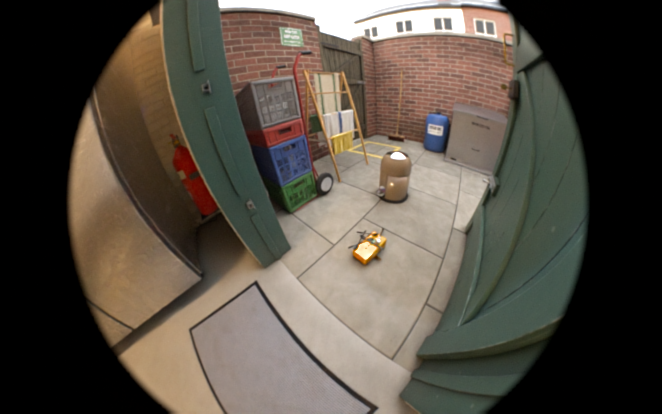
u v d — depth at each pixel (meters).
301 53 0.702
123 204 0.253
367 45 1.762
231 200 0.540
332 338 0.487
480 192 1.073
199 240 1.023
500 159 0.443
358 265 0.763
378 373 0.341
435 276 0.622
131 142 0.339
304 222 1.084
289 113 0.850
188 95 0.284
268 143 0.831
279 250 0.835
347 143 1.504
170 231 0.543
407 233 0.881
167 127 0.704
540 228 0.121
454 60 1.168
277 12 0.762
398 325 0.486
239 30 0.695
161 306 0.416
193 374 0.259
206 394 0.199
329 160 1.981
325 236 0.957
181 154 0.564
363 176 1.524
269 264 0.813
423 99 1.897
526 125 0.194
